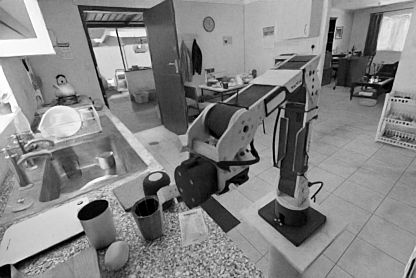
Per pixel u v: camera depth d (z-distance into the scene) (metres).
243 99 0.321
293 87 0.347
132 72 6.103
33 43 1.437
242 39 4.485
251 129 0.288
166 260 0.487
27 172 0.924
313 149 2.687
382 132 2.791
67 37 2.696
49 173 0.997
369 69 6.819
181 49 3.616
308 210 0.549
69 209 0.653
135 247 0.526
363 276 1.220
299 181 0.498
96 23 5.544
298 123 0.453
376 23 6.602
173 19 2.567
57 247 0.544
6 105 1.297
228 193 2.003
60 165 1.164
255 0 3.987
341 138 2.921
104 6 2.843
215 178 0.271
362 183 1.993
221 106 0.296
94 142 1.249
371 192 1.870
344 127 3.273
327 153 2.566
